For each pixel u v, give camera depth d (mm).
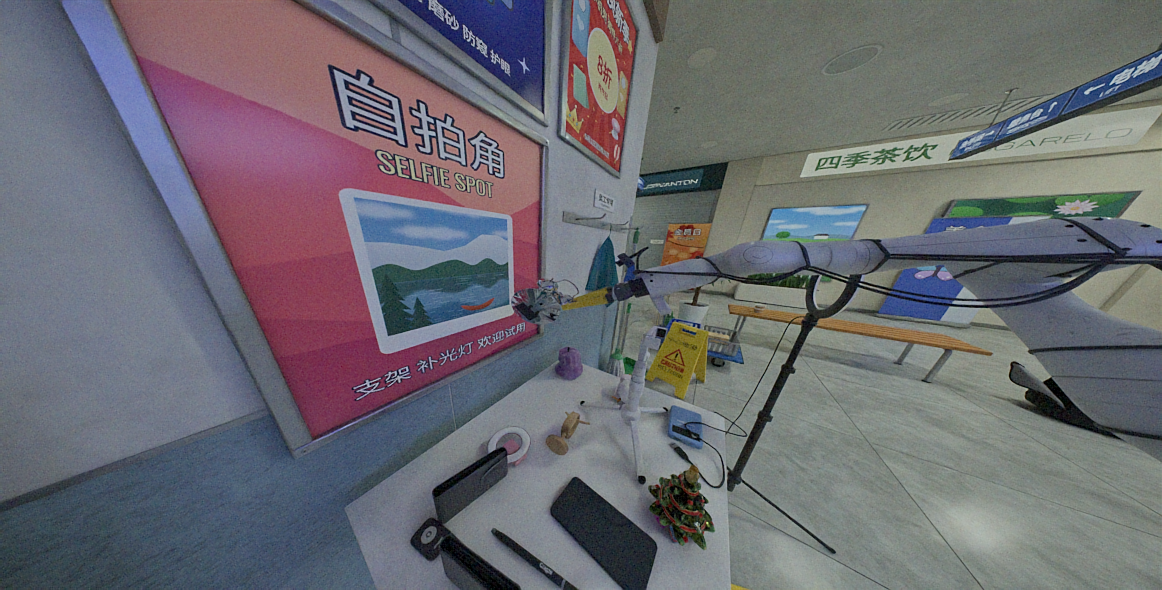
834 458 1059
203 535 265
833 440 1161
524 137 500
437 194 381
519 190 524
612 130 804
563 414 540
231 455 268
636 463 408
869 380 1727
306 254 276
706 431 504
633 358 1945
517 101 457
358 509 338
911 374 1836
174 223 200
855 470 1003
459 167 400
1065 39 1683
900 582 664
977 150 2333
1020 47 1758
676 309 3556
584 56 594
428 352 435
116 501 217
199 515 259
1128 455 1130
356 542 414
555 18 499
